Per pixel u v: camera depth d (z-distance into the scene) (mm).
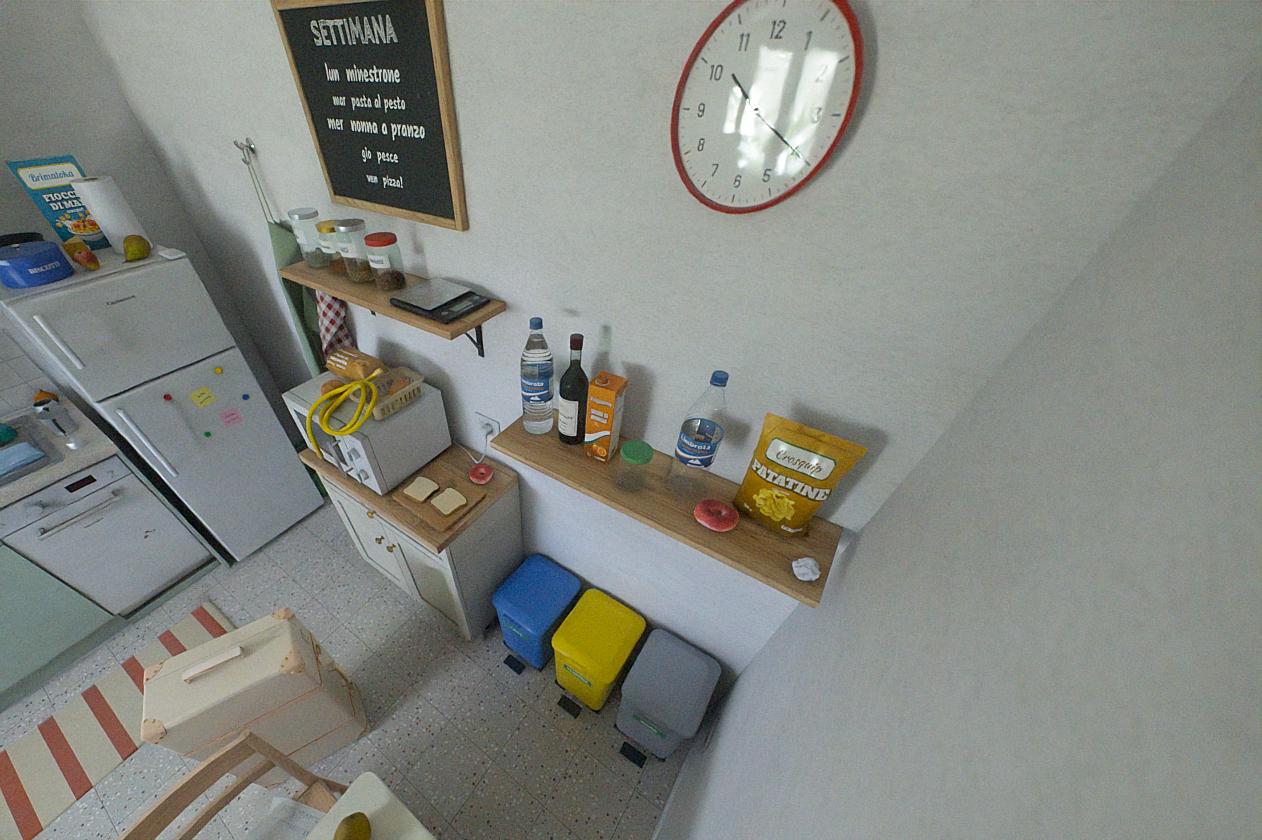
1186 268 369
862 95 582
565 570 1881
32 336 1431
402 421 1462
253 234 1784
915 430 776
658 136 747
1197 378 302
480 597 1822
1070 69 481
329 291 1275
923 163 585
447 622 2014
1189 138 463
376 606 2201
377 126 1068
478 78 871
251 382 2016
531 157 901
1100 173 508
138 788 1670
